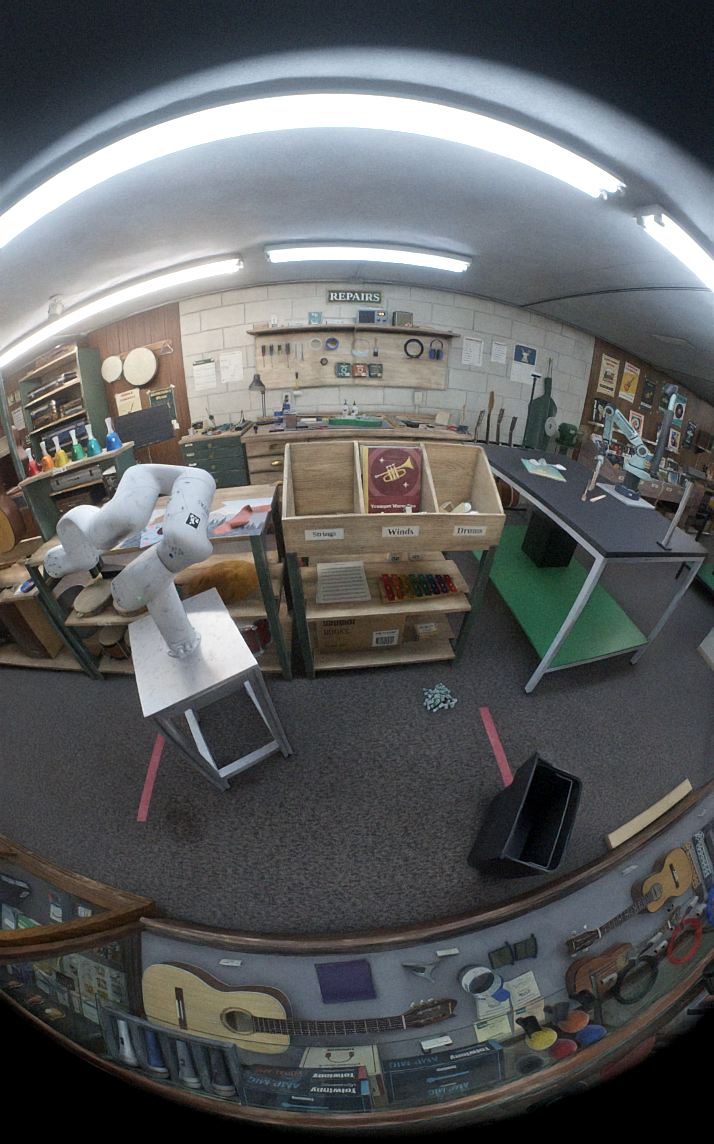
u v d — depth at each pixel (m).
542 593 1.787
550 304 1.672
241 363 2.221
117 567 1.440
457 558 2.473
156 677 0.764
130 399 2.179
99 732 1.186
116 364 1.874
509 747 1.268
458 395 2.621
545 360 2.375
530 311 2.050
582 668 1.604
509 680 1.566
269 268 1.422
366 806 1.085
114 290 0.998
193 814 0.985
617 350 2.207
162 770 1.111
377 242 1.094
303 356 2.248
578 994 0.187
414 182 0.493
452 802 1.089
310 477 1.208
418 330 2.047
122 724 1.249
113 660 1.439
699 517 3.344
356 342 2.219
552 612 1.653
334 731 1.349
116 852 0.767
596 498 1.327
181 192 0.374
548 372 2.427
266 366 2.256
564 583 1.876
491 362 2.410
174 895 0.701
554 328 2.141
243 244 0.973
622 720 1.304
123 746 1.159
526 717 1.385
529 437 2.916
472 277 1.512
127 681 1.455
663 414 2.659
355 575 1.518
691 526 3.585
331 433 2.143
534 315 2.072
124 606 0.625
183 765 1.148
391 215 0.774
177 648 0.804
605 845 0.829
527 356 2.357
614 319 1.430
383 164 0.393
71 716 1.213
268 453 2.201
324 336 2.155
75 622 1.151
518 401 2.668
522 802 0.739
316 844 0.955
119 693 1.387
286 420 2.199
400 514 1.040
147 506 0.484
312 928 0.693
